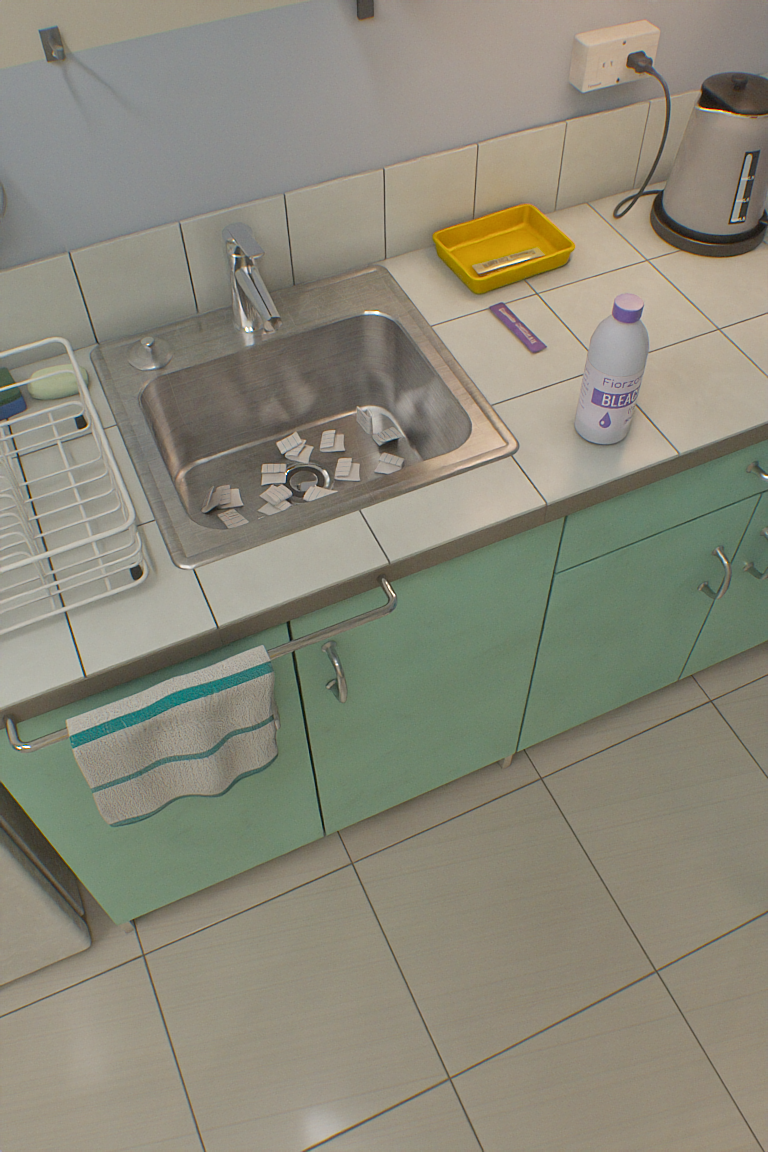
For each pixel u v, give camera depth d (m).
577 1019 1.606
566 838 1.799
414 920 1.712
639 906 1.719
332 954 1.678
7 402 1.251
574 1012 1.614
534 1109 1.525
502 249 1.470
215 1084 1.554
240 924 1.712
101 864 1.416
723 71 1.479
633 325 1.089
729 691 1.981
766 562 1.634
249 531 1.142
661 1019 1.603
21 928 1.475
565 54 1.340
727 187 1.382
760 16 1.429
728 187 1.382
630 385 1.138
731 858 1.768
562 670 1.602
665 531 1.394
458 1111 1.526
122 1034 1.602
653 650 1.708
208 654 1.132
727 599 1.681
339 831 1.814
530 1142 1.496
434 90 1.297
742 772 1.872
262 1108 1.532
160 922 1.715
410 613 1.258
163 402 1.345
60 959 1.627
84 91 1.105
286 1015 1.618
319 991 1.641
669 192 1.454
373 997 1.634
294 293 1.413
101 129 1.147
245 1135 1.509
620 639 1.609
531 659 1.519
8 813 1.390
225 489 1.398
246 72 1.170
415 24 1.215
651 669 1.772
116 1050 1.587
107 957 1.679
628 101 1.447
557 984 1.642
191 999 1.635
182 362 1.326
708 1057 1.567
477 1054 1.577
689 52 1.425
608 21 1.328
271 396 1.422
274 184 1.302
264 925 1.710
